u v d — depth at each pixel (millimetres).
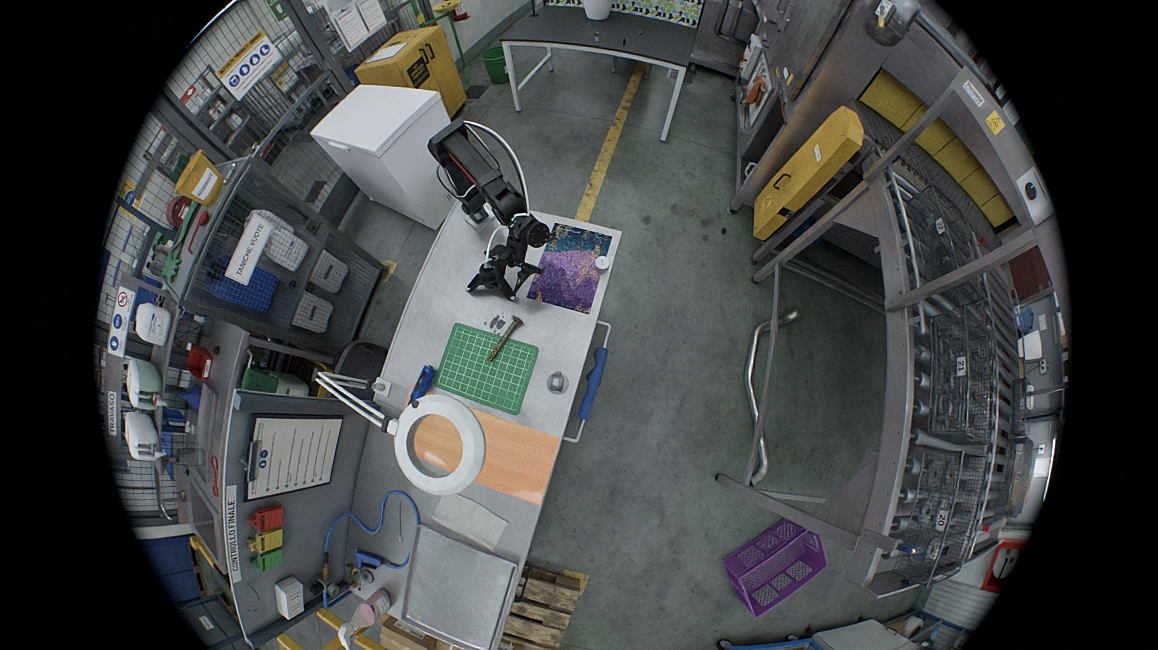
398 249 1967
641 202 2035
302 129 2182
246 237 797
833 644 981
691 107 2318
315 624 1247
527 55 2556
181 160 506
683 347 1800
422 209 1741
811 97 942
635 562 1508
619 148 2161
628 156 2140
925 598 1055
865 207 849
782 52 1077
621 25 1587
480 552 738
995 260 266
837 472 1590
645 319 1839
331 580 594
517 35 1549
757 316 1845
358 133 1213
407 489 804
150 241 451
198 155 446
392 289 1895
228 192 637
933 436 510
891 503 488
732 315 1846
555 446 839
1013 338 579
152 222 439
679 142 2190
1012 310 632
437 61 1661
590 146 2165
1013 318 622
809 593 1378
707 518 1563
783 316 1796
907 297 590
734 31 1893
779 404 1712
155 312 512
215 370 897
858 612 1263
